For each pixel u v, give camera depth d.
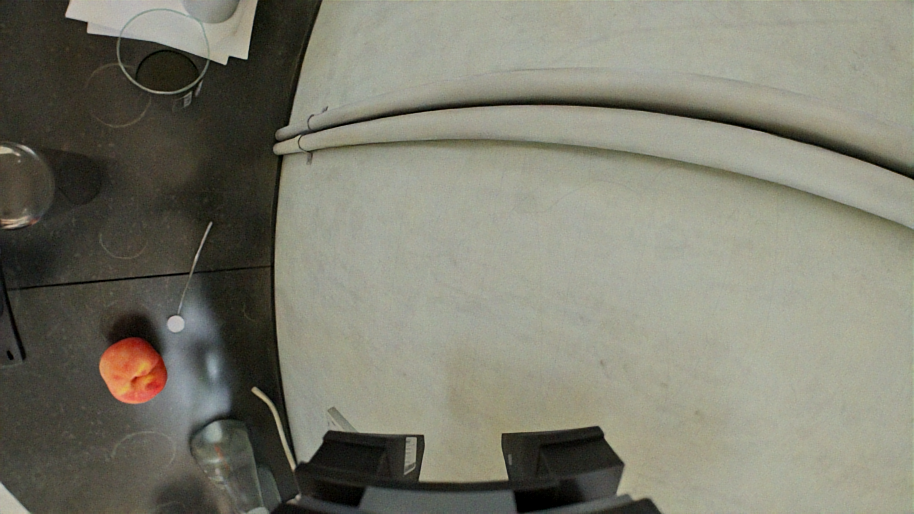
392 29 0.201
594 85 0.097
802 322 0.061
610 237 0.118
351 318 0.255
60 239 0.121
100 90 0.121
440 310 0.185
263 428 0.416
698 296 0.093
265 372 0.410
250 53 0.253
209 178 0.270
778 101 0.051
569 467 0.058
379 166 0.215
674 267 0.100
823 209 0.053
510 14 0.135
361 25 0.231
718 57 0.073
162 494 0.221
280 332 0.411
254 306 0.374
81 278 0.147
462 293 0.173
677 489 0.091
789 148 0.051
